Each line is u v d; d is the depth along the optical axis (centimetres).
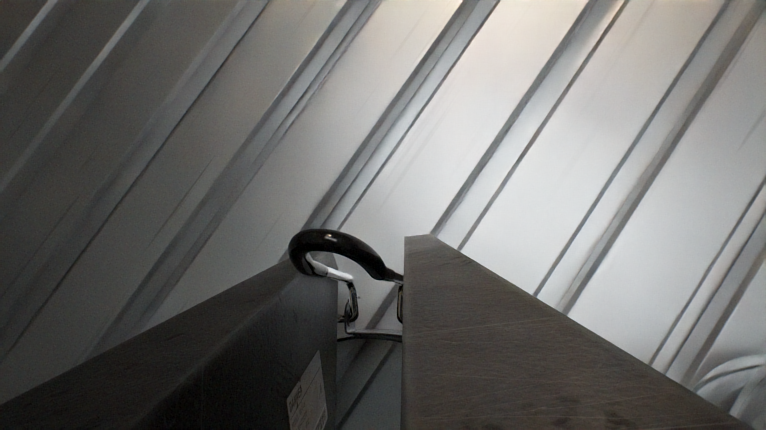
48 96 17.0
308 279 8.7
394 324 14.9
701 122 13.5
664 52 14.0
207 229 16.4
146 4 17.4
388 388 13.4
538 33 14.7
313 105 15.4
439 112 14.7
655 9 14.3
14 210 16.3
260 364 5.7
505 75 14.6
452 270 6.8
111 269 15.4
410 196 14.3
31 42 18.1
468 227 15.1
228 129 15.7
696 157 13.3
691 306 13.7
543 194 13.8
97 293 15.3
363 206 14.5
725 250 13.9
